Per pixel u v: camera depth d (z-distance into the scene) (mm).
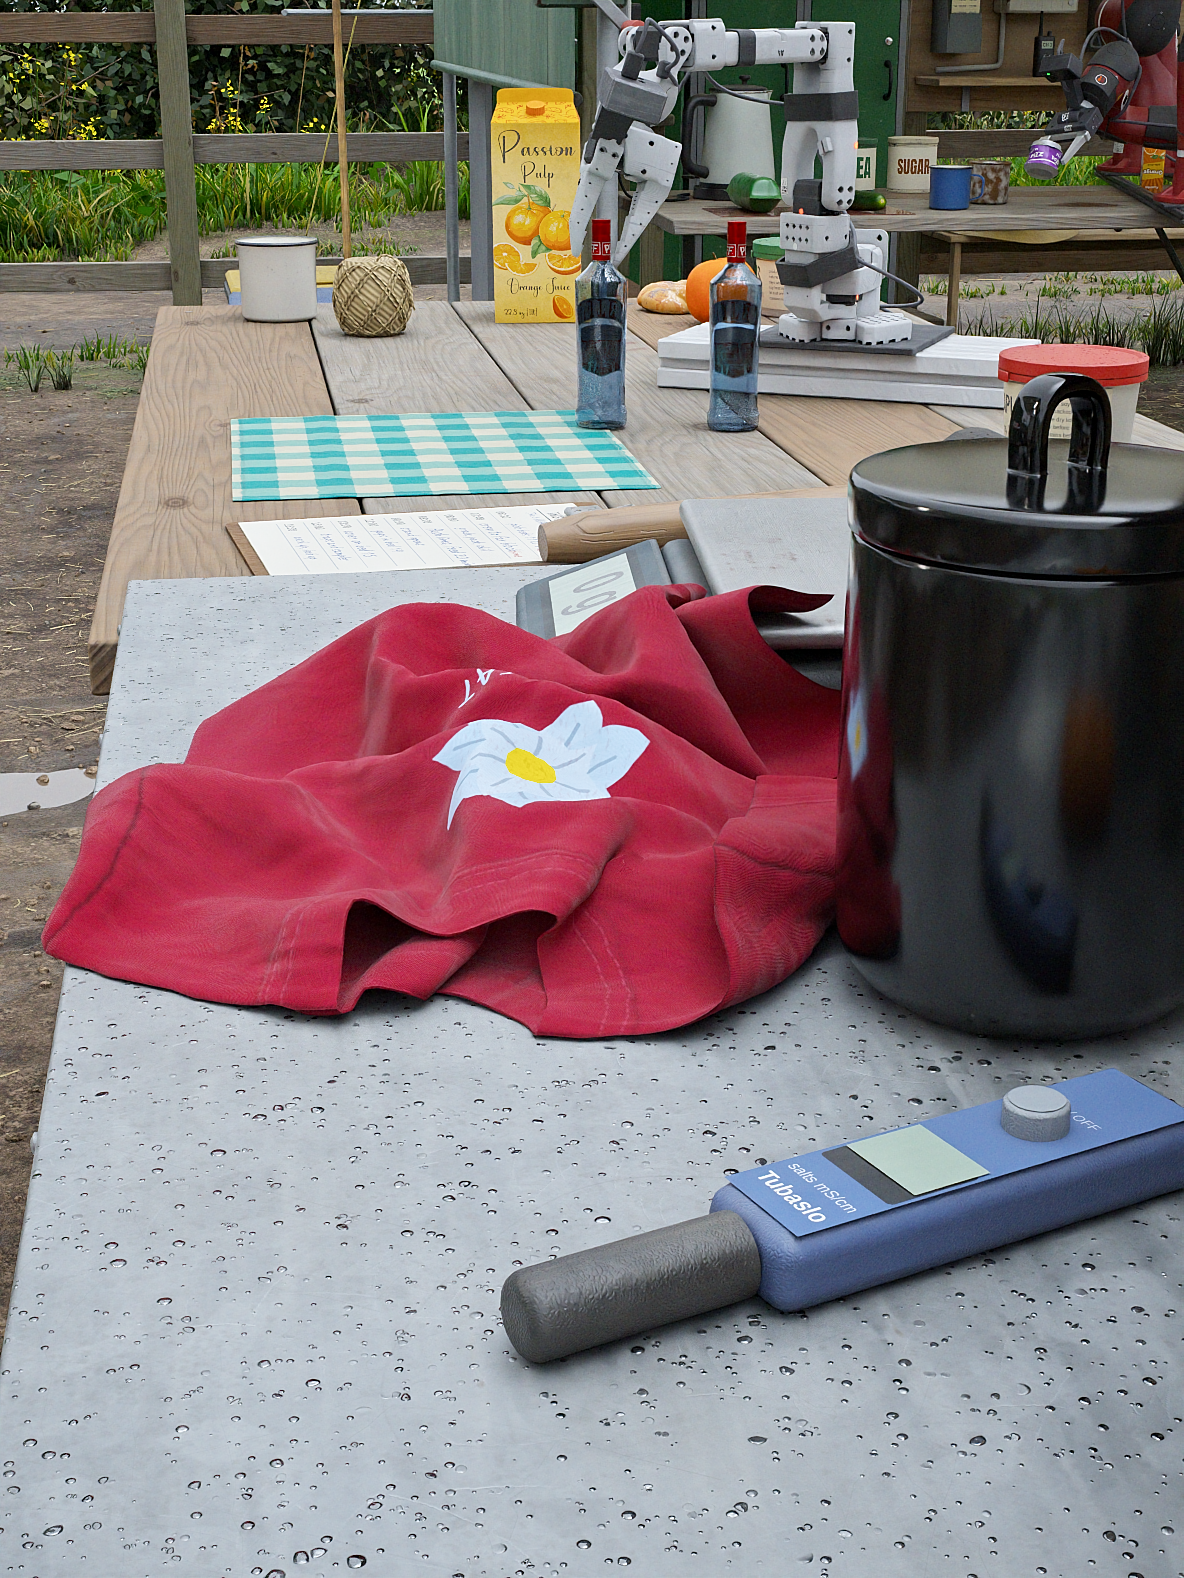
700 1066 566
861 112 6322
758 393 1875
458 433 1689
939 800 551
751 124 4507
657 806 646
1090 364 1525
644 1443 417
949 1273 473
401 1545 389
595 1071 563
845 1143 487
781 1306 455
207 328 2257
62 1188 507
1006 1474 408
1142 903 552
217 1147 526
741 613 713
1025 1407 428
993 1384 435
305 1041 580
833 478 1533
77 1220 494
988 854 548
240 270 2297
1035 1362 442
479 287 6539
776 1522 395
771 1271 453
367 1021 591
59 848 3111
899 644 549
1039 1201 479
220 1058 570
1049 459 575
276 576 1057
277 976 597
